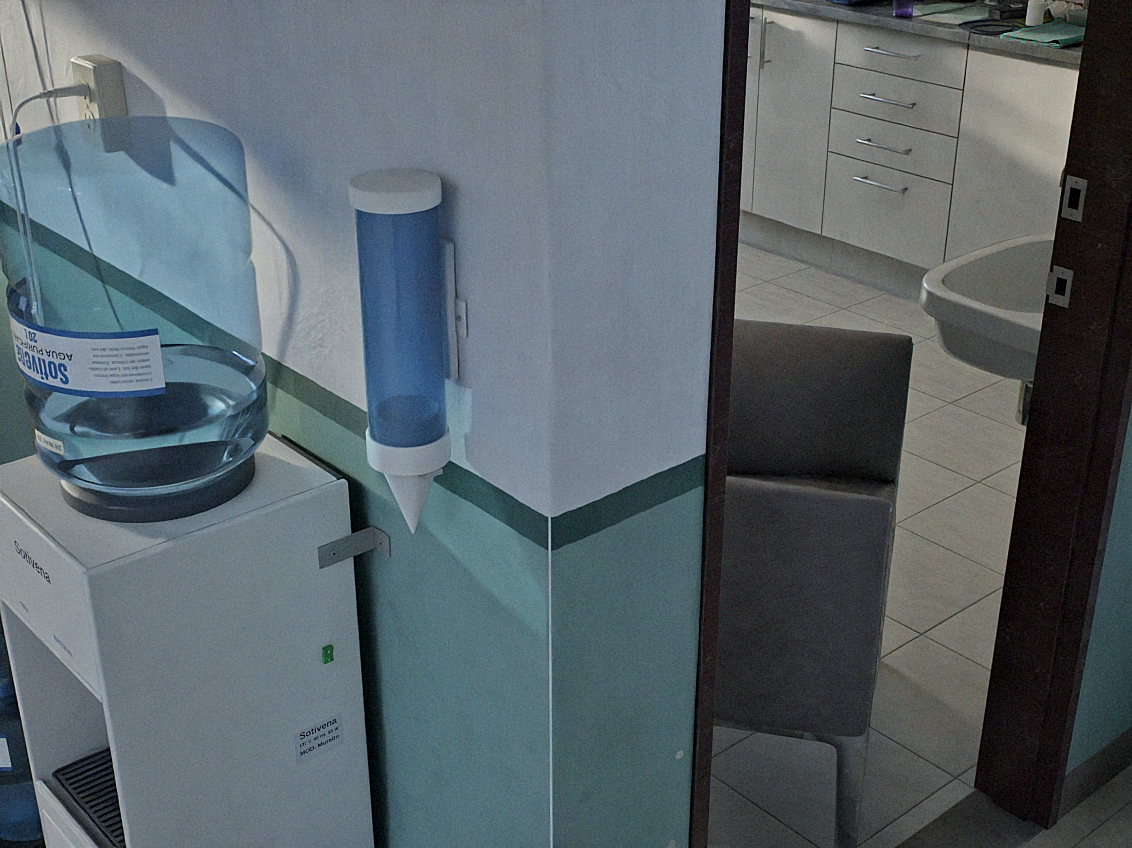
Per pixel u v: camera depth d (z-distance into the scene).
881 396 2.815
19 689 1.932
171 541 1.657
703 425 1.654
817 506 2.253
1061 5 4.565
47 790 1.976
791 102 5.043
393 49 1.516
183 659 1.714
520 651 1.659
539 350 1.473
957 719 2.945
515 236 1.449
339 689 1.889
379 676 1.942
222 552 1.700
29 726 1.960
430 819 1.948
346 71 1.593
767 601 2.334
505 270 1.478
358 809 1.983
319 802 1.932
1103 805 2.717
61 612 1.692
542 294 1.443
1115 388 2.296
